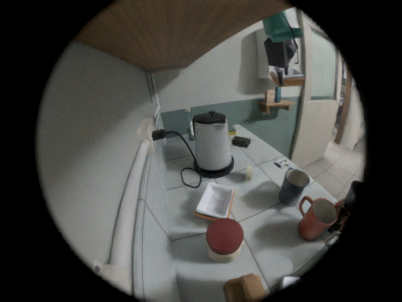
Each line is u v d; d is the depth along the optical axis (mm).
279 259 201
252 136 760
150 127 330
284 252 212
